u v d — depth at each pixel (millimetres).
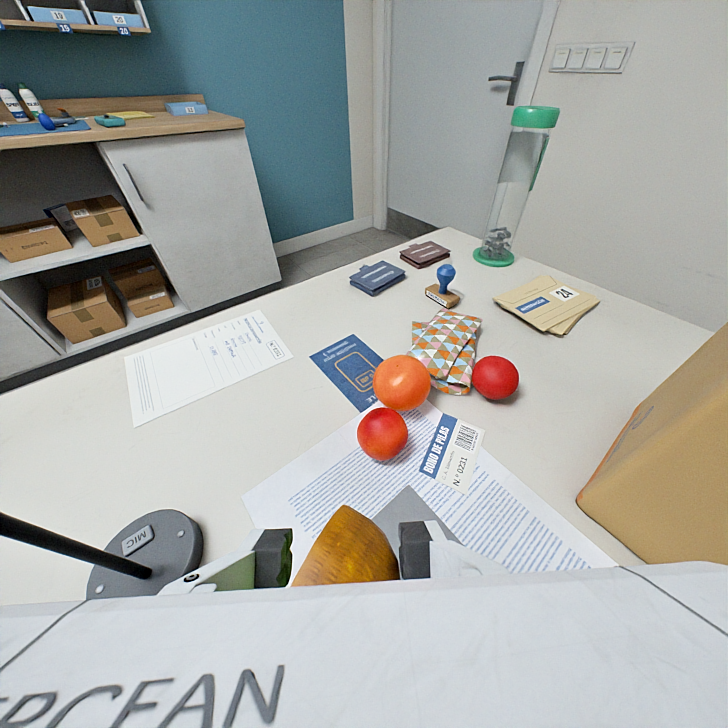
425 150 1996
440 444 343
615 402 391
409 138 2051
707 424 181
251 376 419
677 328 503
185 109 1344
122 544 252
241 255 1600
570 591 61
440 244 734
